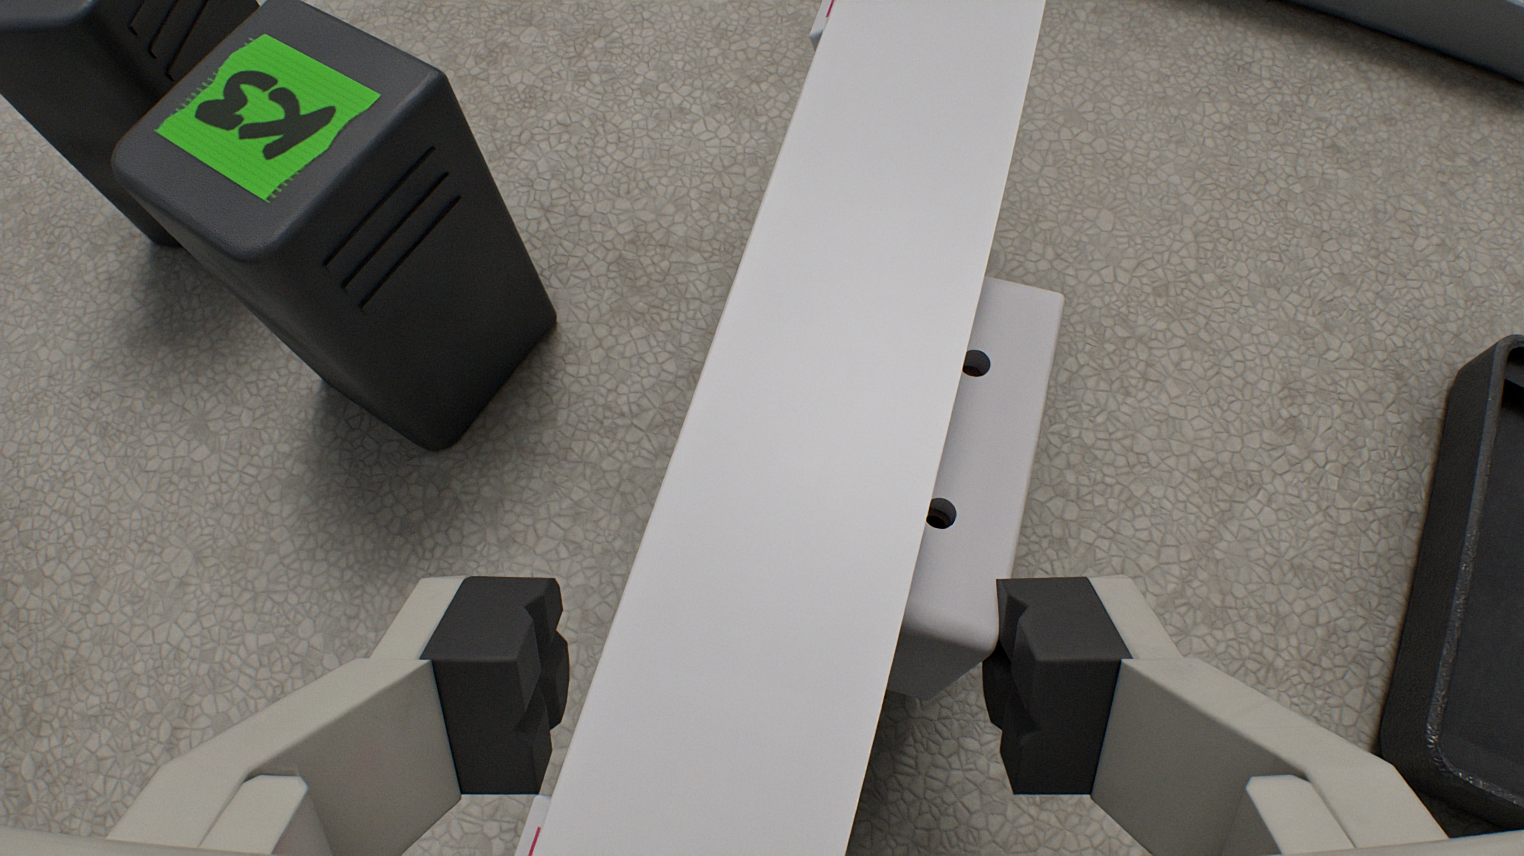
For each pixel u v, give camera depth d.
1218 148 0.207
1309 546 0.172
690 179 0.204
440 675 0.084
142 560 0.173
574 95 0.214
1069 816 0.155
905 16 0.111
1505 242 0.198
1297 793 0.065
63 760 0.158
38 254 0.200
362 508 0.176
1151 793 0.082
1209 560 0.171
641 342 0.189
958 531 0.100
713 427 0.091
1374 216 0.200
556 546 0.173
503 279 0.164
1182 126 0.209
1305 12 0.224
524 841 0.085
